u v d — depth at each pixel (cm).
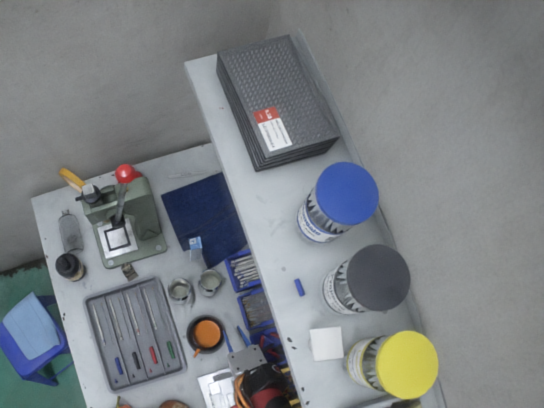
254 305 129.7
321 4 67.0
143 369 128.5
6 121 97.5
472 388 59.9
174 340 129.0
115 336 127.6
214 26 87.2
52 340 159.9
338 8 62.7
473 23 38.6
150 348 128.4
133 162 142.3
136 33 82.7
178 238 132.3
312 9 70.5
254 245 74.4
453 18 41.1
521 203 41.4
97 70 90.7
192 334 123.9
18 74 83.1
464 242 53.5
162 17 80.1
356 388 71.1
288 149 69.1
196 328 129.3
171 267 132.9
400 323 72.5
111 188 98.2
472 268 53.3
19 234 171.7
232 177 76.0
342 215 58.0
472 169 47.6
